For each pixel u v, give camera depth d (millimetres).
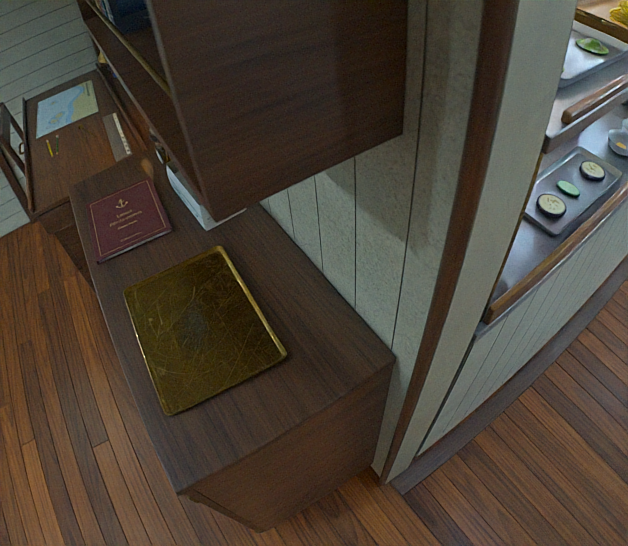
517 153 382
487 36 280
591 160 999
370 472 1360
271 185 387
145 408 704
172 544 1216
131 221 1033
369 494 1305
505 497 1223
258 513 961
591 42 560
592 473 1208
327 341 774
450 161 404
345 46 339
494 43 279
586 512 1116
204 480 617
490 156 354
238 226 1003
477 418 1444
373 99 393
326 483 1129
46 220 1302
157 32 256
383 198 548
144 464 1429
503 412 1443
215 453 642
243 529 1251
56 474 1392
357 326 790
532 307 867
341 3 311
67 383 1685
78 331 1878
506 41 277
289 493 979
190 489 613
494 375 1137
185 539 1229
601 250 1081
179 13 252
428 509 1241
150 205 1068
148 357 774
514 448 1339
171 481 610
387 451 1096
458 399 1011
